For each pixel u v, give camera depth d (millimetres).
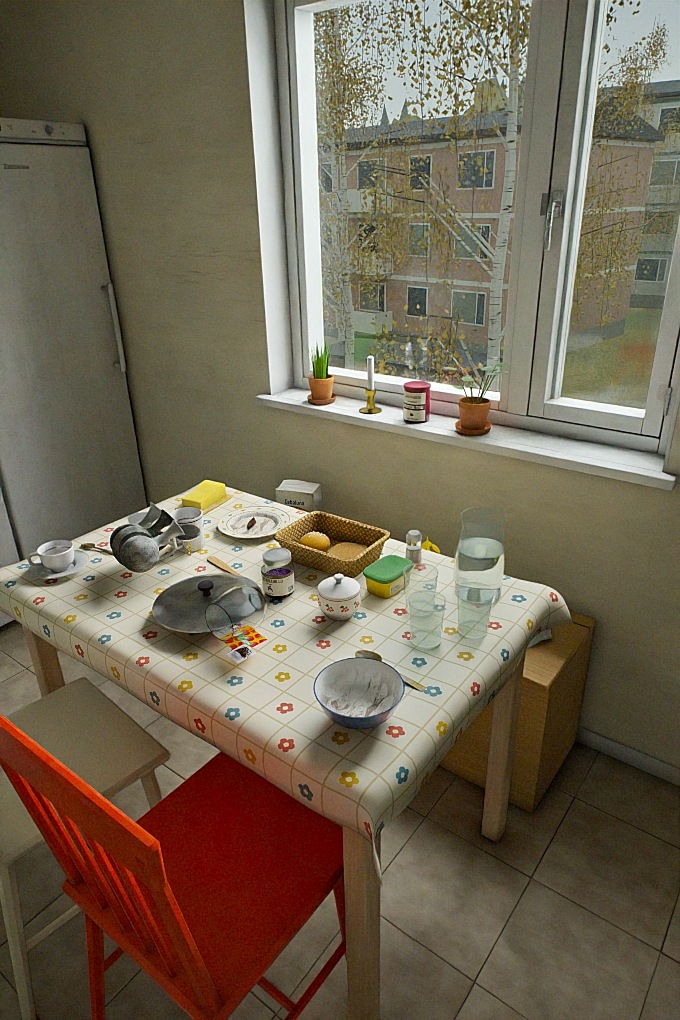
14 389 2415
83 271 2515
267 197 2090
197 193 2203
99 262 2558
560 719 1802
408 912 1569
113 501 2877
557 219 1668
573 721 1947
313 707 1134
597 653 1898
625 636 1826
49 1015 1387
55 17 2314
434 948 1493
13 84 2580
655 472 1606
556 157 1620
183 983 1011
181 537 1527
